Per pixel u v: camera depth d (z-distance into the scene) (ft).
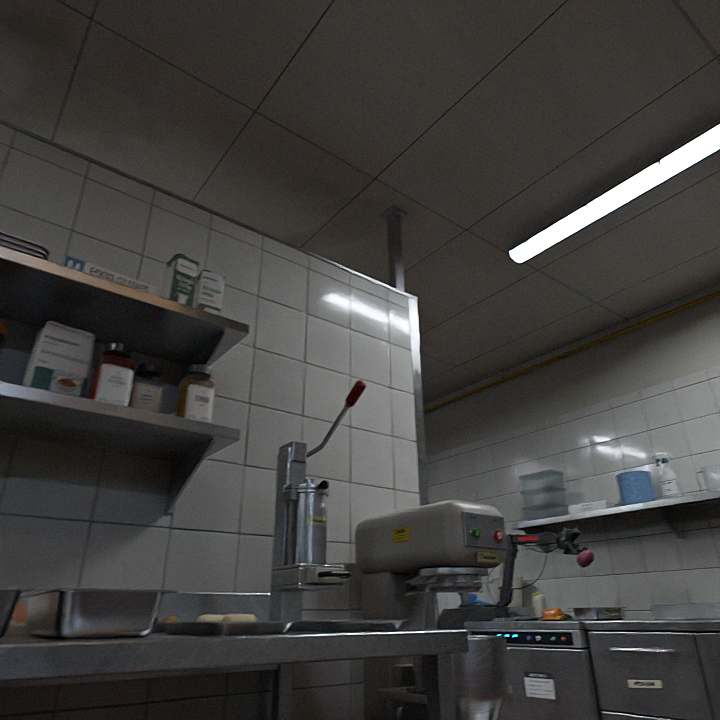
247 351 6.025
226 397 5.671
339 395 6.618
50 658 2.194
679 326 11.185
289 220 8.990
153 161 7.808
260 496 5.522
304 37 6.164
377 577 5.450
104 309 4.500
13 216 4.975
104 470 4.710
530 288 10.926
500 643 4.576
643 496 10.306
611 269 10.357
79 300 4.370
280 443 5.879
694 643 7.605
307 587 3.973
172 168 7.932
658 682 7.829
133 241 5.631
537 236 9.193
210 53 6.327
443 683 3.437
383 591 5.331
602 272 10.445
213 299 5.259
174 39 6.171
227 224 6.464
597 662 8.568
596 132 7.416
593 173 8.104
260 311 6.322
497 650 4.518
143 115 7.096
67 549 4.342
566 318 12.041
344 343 6.966
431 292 11.027
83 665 2.253
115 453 4.813
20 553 4.146
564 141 7.552
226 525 5.203
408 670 4.983
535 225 9.168
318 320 6.828
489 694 4.346
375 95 6.859
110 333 4.876
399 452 6.903
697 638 7.587
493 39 6.208
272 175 8.075
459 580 4.795
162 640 2.464
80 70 6.508
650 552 10.539
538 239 9.174
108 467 4.738
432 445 16.049
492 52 6.351
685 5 5.884
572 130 7.382
